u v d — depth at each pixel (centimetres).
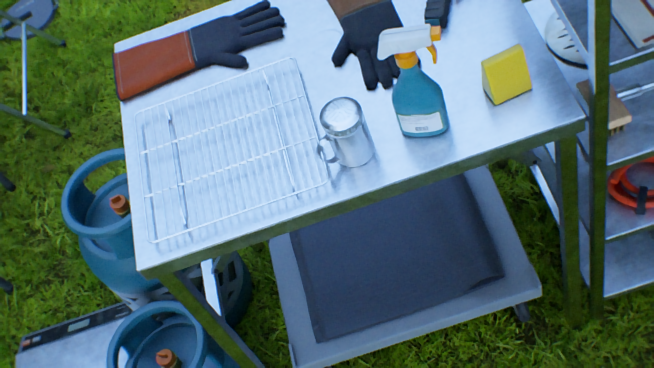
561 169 142.7
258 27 158.1
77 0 319.7
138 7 307.9
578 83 151.5
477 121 134.9
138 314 186.6
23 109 268.5
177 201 142.0
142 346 194.1
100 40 300.5
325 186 135.6
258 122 147.1
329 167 137.6
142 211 142.8
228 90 153.3
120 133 274.9
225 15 162.2
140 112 153.4
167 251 136.7
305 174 138.0
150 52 161.6
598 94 128.9
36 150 280.8
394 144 136.7
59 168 272.0
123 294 197.3
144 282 190.6
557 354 196.8
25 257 254.8
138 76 158.8
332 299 200.2
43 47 310.1
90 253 190.6
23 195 270.8
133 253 186.1
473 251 193.8
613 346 194.4
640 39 124.2
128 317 186.7
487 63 130.6
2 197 271.4
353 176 135.3
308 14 158.9
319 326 197.9
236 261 218.0
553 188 159.8
